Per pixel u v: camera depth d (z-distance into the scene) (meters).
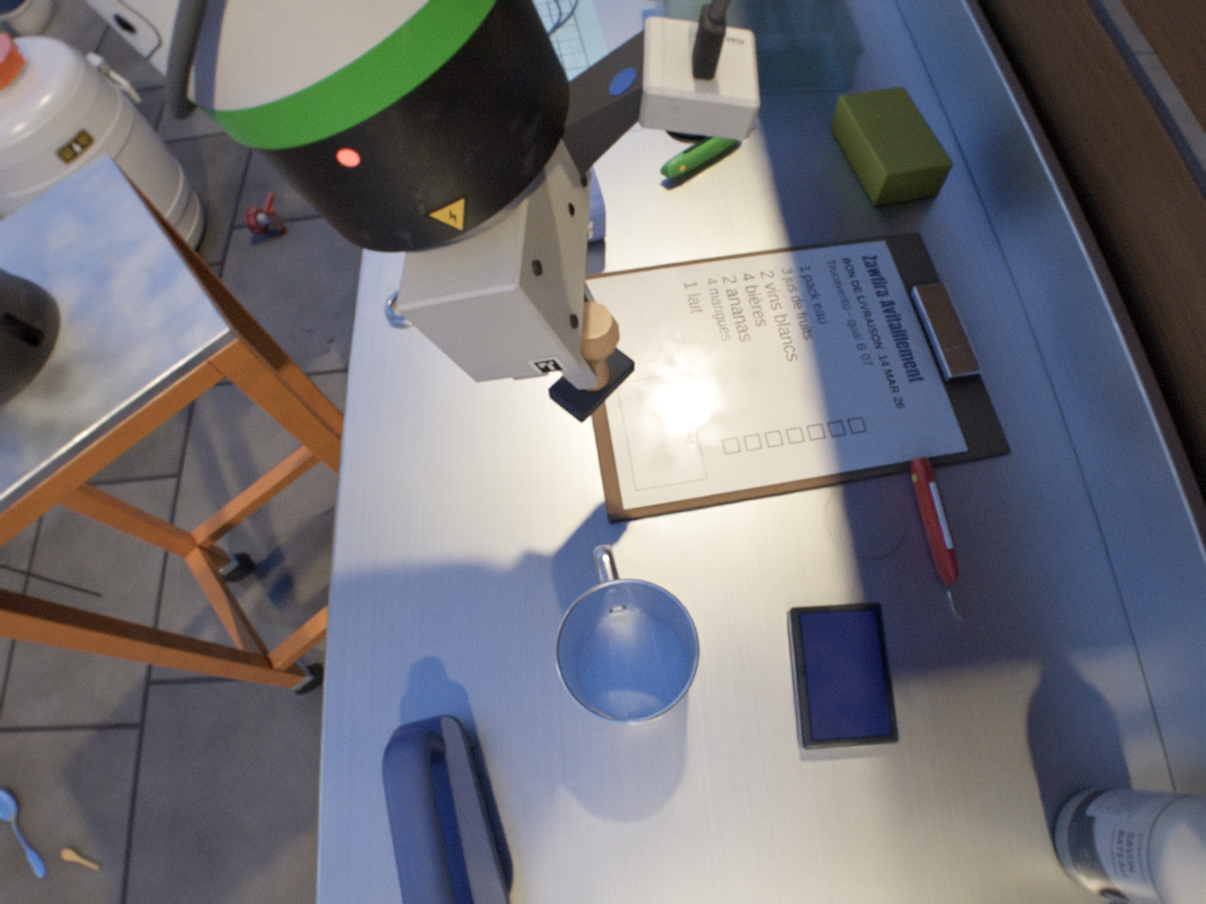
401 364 0.535
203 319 0.580
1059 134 0.520
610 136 0.211
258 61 0.140
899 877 0.398
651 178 0.606
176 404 0.592
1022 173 0.527
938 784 0.417
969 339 0.540
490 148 0.187
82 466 0.561
